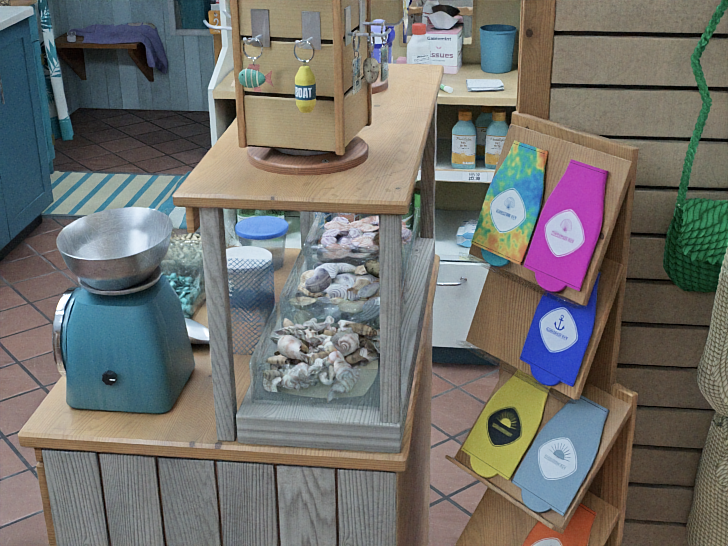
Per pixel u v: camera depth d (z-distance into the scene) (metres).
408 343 1.804
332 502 1.643
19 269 4.231
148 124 6.003
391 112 1.803
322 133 1.500
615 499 1.644
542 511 1.576
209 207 1.462
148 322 1.654
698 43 1.477
